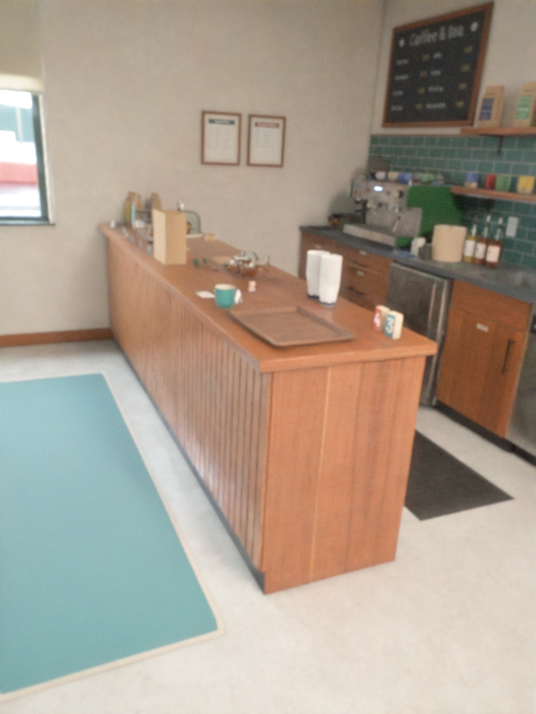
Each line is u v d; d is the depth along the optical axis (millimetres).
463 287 3390
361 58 4846
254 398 1982
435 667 1899
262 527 2045
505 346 3146
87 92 4140
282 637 1976
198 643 1936
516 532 2597
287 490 2030
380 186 4148
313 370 1907
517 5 3629
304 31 4593
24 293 4408
